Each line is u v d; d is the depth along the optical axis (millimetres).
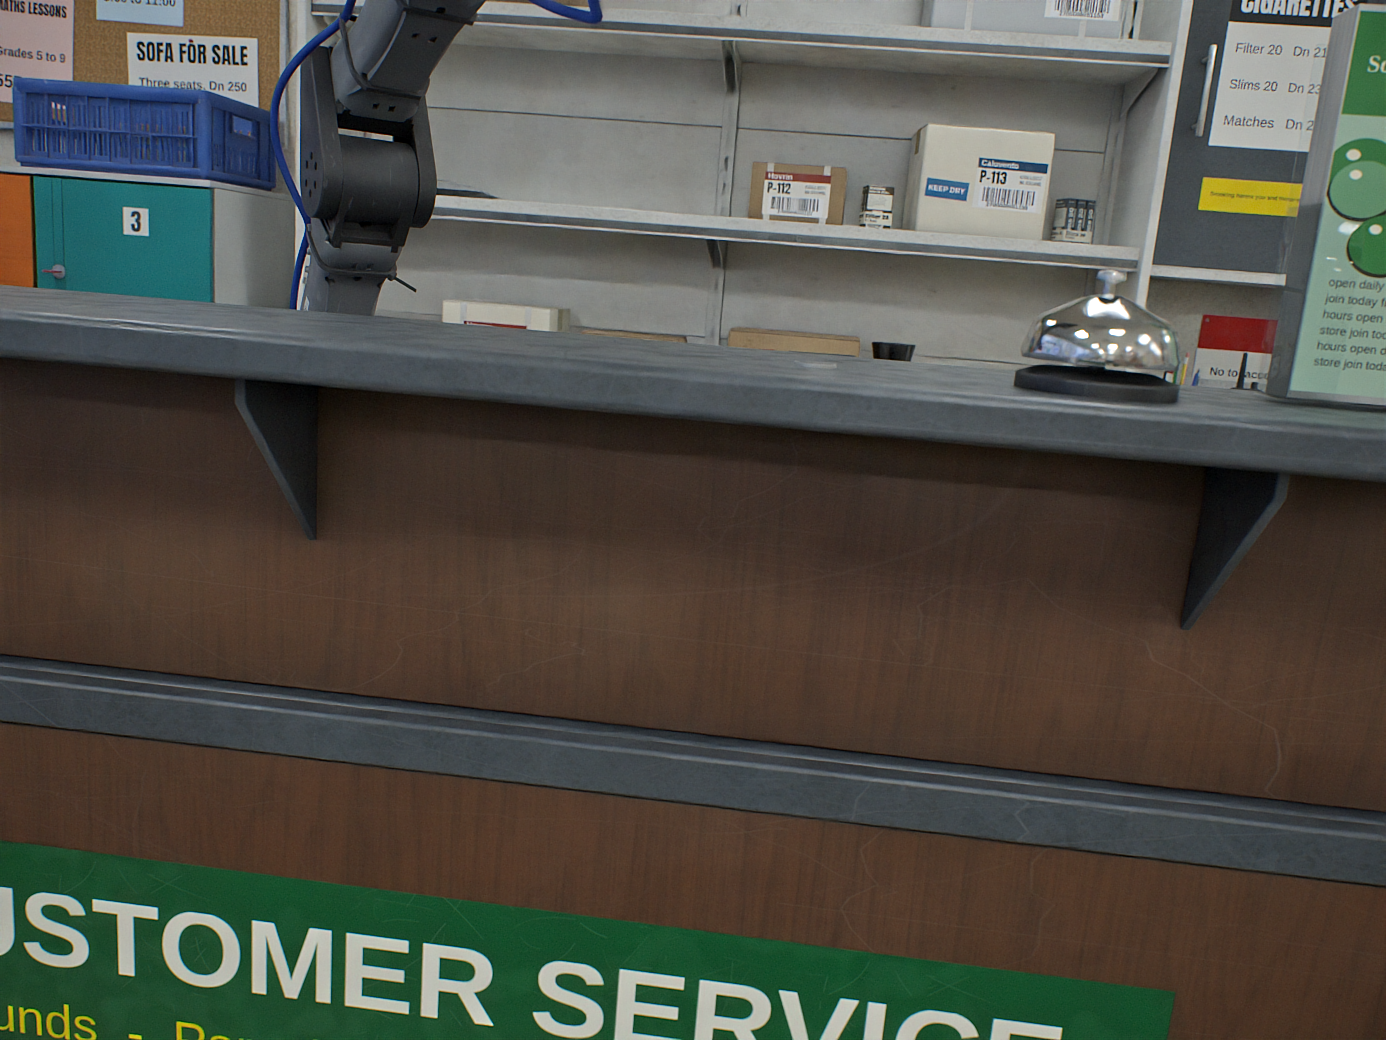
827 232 2122
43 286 2178
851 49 2114
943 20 2041
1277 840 639
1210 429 523
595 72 2355
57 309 604
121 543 712
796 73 2315
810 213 2139
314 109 812
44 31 2488
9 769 719
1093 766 675
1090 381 564
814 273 2388
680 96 2347
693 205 2387
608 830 685
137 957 736
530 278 2452
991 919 671
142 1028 746
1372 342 628
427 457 680
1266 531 638
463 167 2421
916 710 680
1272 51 2097
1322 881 646
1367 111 606
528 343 634
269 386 615
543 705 704
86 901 732
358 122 830
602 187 2399
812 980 690
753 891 683
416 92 805
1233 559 590
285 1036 736
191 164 2162
